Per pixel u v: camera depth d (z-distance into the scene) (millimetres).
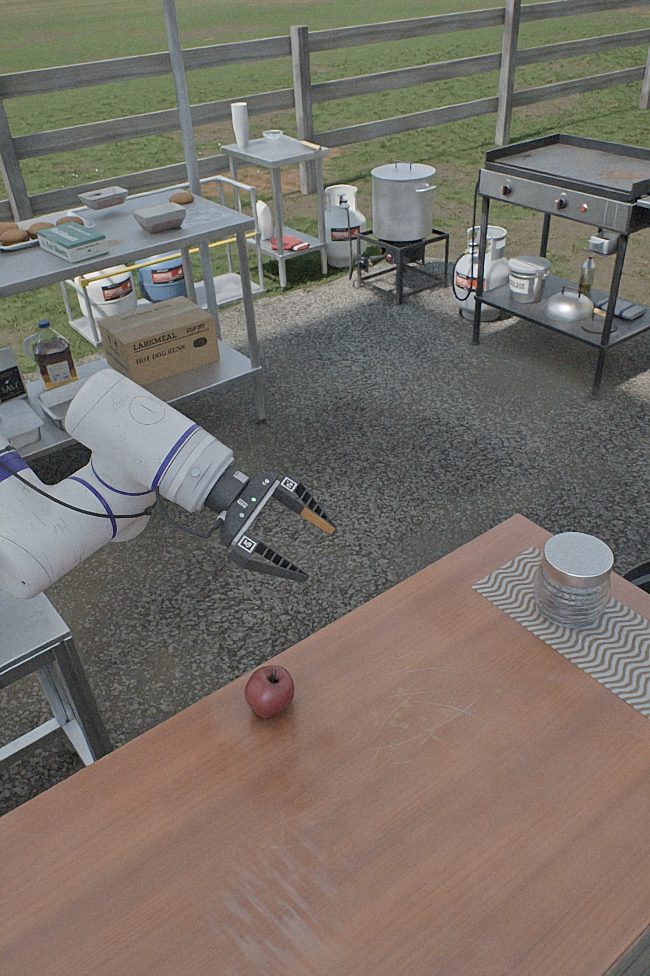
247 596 2479
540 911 817
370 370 3703
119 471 932
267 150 4304
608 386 3468
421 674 1086
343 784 952
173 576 2574
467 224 5440
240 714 1045
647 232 5132
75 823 926
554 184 3102
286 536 2716
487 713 1027
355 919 820
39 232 2602
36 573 890
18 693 2199
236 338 4071
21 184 4893
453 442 3155
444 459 3058
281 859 878
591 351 3755
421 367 3703
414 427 3264
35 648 1326
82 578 2587
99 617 2433
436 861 867
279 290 4598
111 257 2550
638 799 916
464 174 6535
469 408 3369
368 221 5603
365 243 4822
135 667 2258
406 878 853
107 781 971
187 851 891
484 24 6650
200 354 3189
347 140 6352
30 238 2744
